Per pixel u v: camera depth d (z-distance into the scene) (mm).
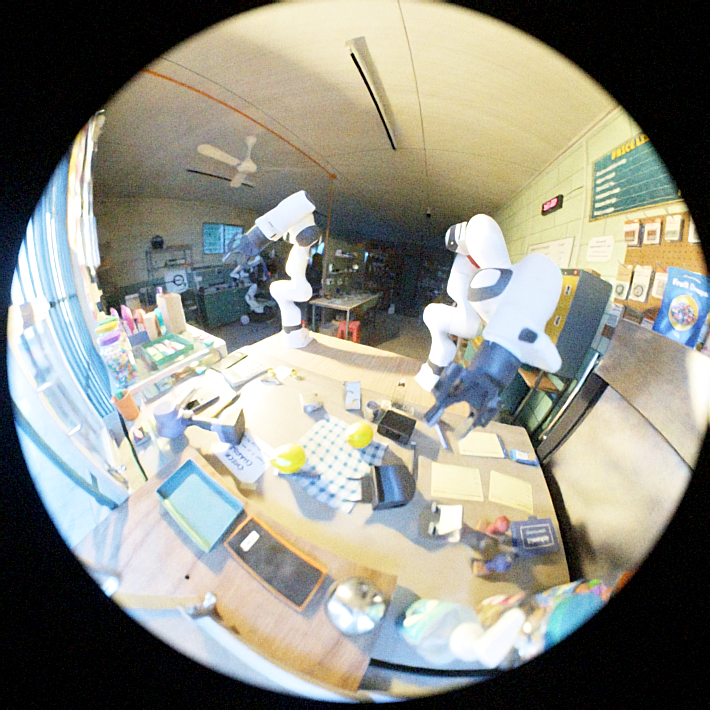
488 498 273
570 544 118
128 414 271
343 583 125
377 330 3832
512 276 233
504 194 1555
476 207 2274
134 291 1667
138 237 1442
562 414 351
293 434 412
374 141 1187
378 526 241
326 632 70
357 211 3853
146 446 248
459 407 707
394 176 1909
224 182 1775
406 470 304
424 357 2904
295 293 910
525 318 195
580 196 495
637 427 102
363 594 108
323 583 133
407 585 145
